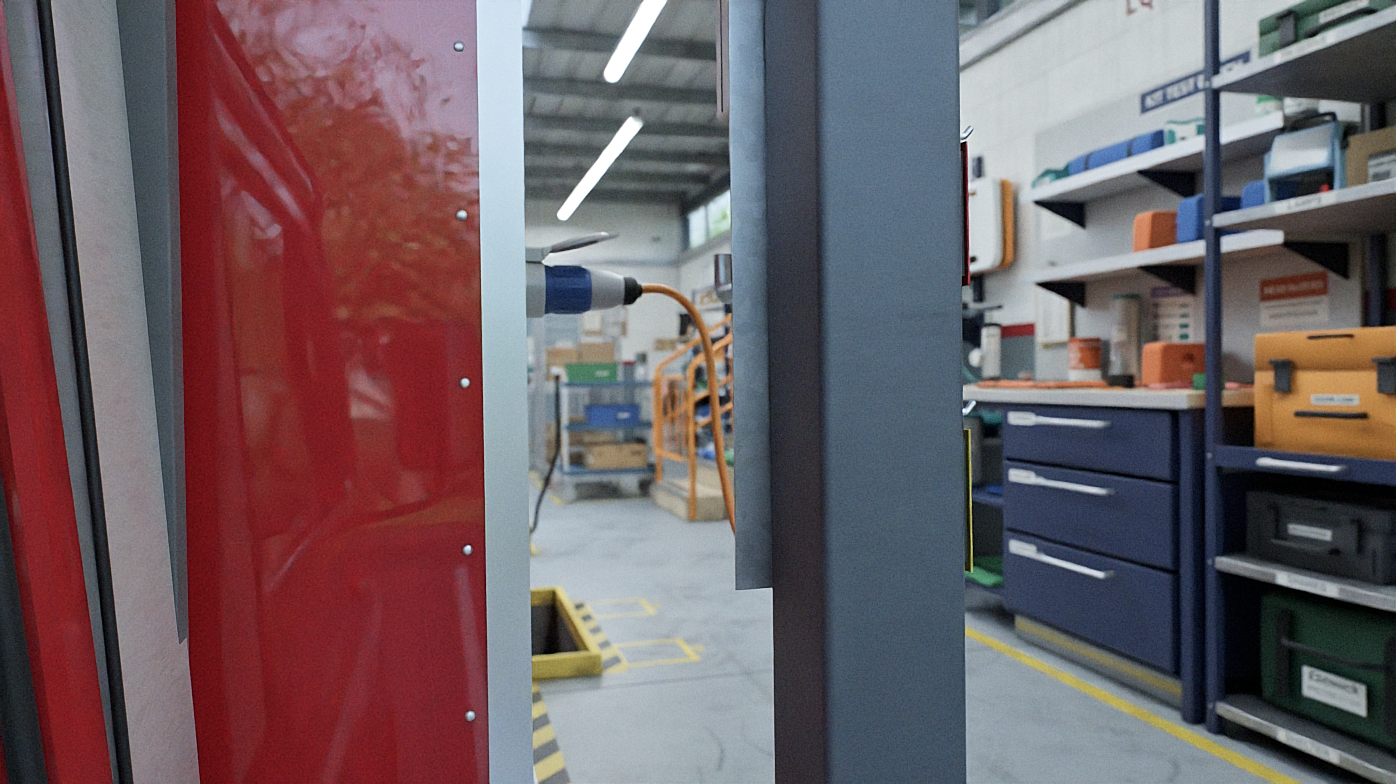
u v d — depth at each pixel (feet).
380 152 2.546
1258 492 8.106
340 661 2.531
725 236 35.516
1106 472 11.442
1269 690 8.004
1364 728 7.202
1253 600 8.762
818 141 2.299
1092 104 12.506
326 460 2.517
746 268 2.655
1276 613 7.934
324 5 2.504
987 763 7.671
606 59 24.748
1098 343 12.067
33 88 1.731
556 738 8.325
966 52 15.120
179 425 2.229
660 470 23.504
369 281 2.541
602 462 24.300
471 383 2.615
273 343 2.479
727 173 35.967
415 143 2.569
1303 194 7.848
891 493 2.346
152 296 2.168
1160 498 8.703
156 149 2.167
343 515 2.529
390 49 2.550
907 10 2.345
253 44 2.459
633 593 13.838
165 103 2.172
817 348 2.316
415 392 2.576
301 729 2.506
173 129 2.221
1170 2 11.160
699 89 27.007
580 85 26.215
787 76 2.480
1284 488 8.846
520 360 2.645
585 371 24.275
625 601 13.353
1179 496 8.616
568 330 40.168
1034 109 13.710
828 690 2.312
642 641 11.330
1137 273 11.601
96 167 1.914
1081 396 9.689
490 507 2.627
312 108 2.499
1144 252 10.287
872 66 2.321
